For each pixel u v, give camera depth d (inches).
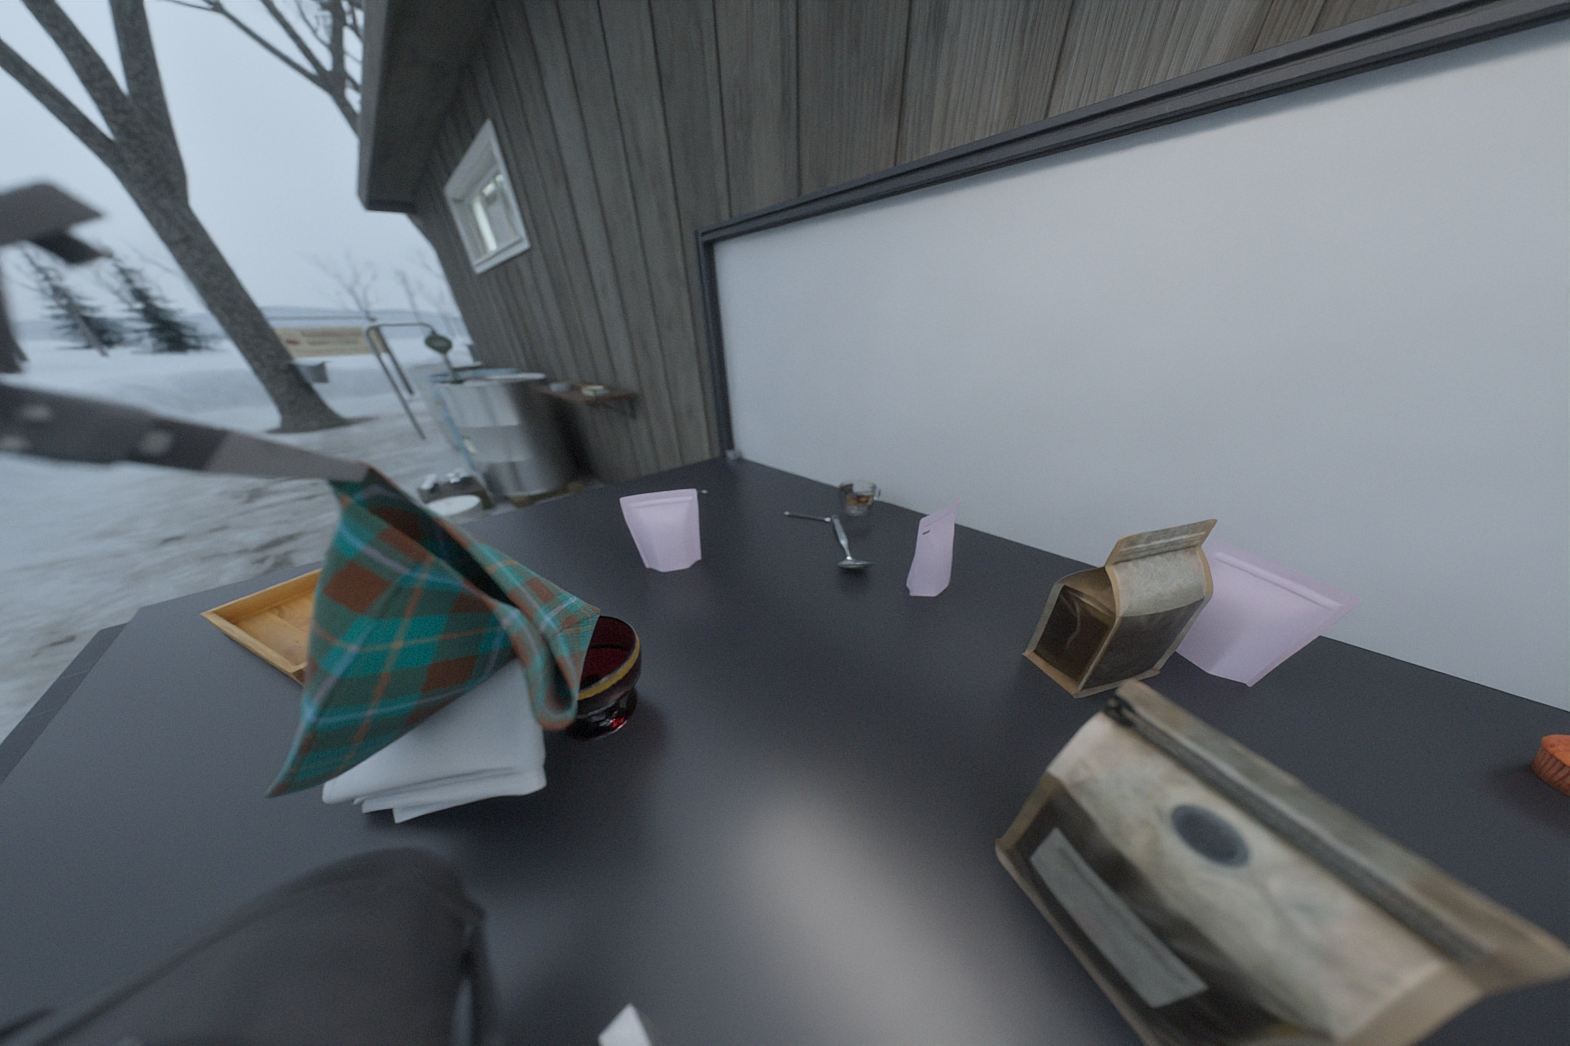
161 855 14.75
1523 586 17.89
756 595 27.96
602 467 113.04
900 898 13.07
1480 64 14.35
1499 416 16.71
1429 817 14.72
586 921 12.78
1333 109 16.58
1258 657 19.33
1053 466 29.35
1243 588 19.56
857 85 30.90
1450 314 16.58
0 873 14.38
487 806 15.97
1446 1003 6.39
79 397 5.86
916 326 32.30
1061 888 11.49
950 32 25.98
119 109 140.25
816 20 31.08
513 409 95.12
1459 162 15.27
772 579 29.67
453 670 12.58
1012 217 25.29
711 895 13.27
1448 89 14.89
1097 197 22.34
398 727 12.48
